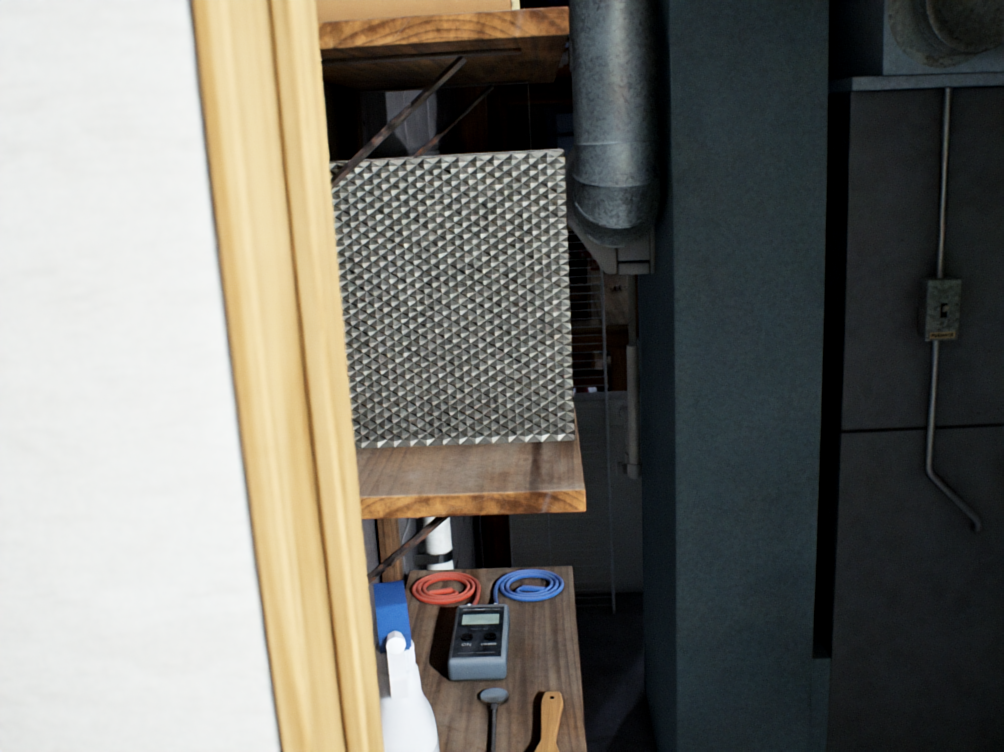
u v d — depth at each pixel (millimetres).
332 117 1172
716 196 1626
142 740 326
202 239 283
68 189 281
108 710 323
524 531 3050
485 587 1420
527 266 824
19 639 318
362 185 811
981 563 1779
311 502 341
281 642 314
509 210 814
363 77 988
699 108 1593
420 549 1740
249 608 312
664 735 2102
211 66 271
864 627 1818
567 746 1038
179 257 285
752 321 1675
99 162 279
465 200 812
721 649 1828
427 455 835
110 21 269
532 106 3937
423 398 853
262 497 302
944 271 1652
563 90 3855
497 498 742
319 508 349
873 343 1687
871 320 1677
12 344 293
